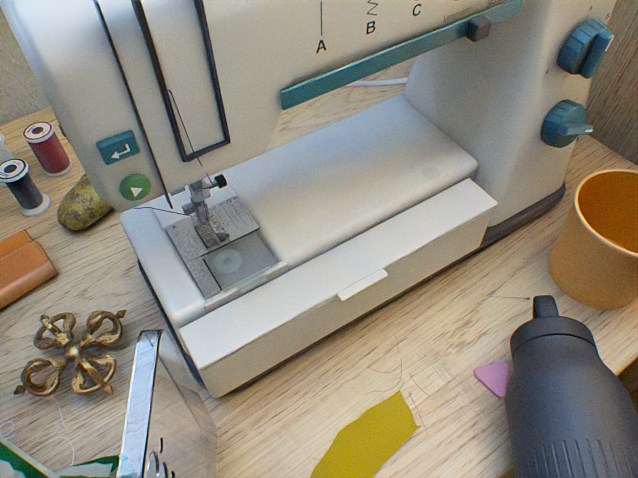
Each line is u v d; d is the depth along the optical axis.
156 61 0.213
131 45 0.206
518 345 0.367
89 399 0.393
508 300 0.436
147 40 0.205
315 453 0.364
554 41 0.355
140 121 0.229
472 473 0.353
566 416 0.298
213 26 0.218
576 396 0.305
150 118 0.233
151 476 0.358
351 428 0.372
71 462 0.365
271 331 0.344
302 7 0.234
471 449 0.362
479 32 0.295
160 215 0.394
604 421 0.292
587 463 0.276
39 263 0.452
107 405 0.390
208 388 0.356
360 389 0.392
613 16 0.520
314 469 0.356
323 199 0.399
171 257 0.369
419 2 0.270
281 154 0.432
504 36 0.352
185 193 0.407
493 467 0.355
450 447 0.364
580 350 0.338
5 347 0.422
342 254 0.376
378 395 0.388
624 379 0.748
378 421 0.373
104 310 0.441
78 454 0.368
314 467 0.358
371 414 0.377
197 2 0.206
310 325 0.368
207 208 0.365
